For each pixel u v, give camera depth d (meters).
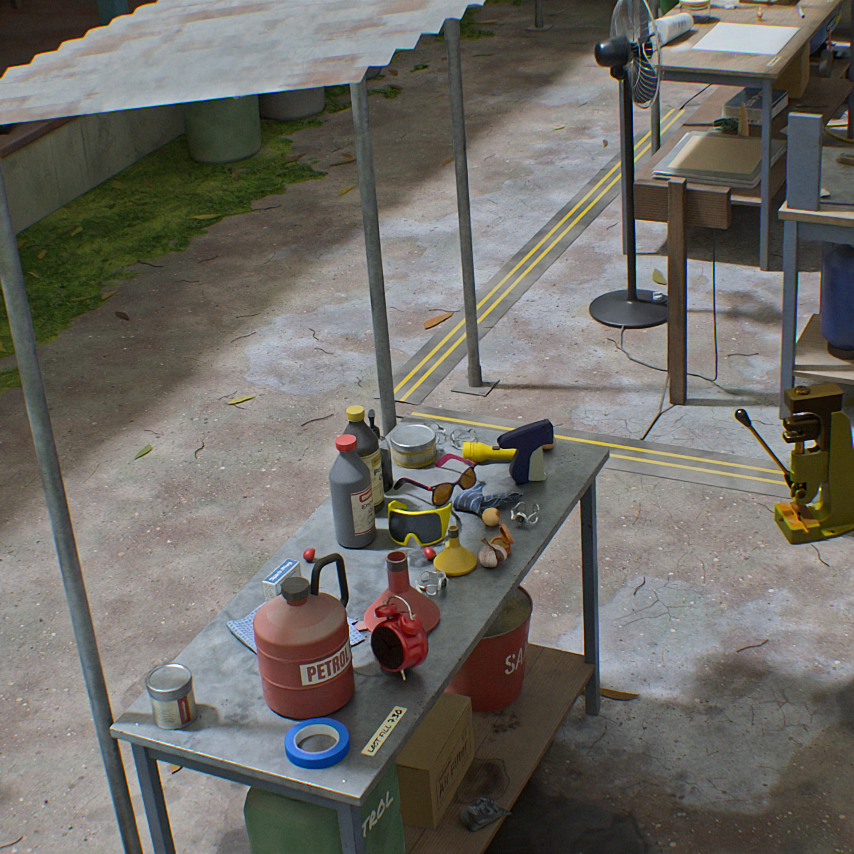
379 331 3.792
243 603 3.281
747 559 4.602
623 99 6.257
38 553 4.918
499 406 5.520
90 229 7.299
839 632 4.265
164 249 7.009
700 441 5.209
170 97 2.137
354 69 2.010
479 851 3.429
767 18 6.599
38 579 4.791
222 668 3.094
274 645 2.866
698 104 8.209
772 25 6.501
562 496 3.548
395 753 2.854
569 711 3.843
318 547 3.444
